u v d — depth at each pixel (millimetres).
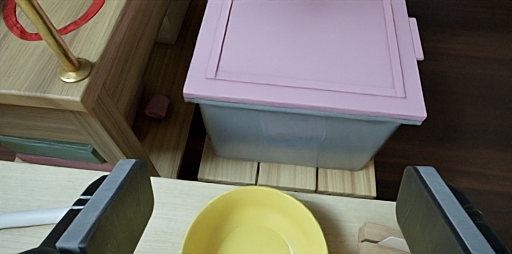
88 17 433
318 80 525
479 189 1135
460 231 75
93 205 83
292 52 554
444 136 1241
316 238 297
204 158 729
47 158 806
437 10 1607
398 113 498
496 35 1529
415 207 94
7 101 386
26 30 418
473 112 1301
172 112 977
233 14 597
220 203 310
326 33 580
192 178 1127
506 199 1119
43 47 404
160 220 341
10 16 429
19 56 396
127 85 530
